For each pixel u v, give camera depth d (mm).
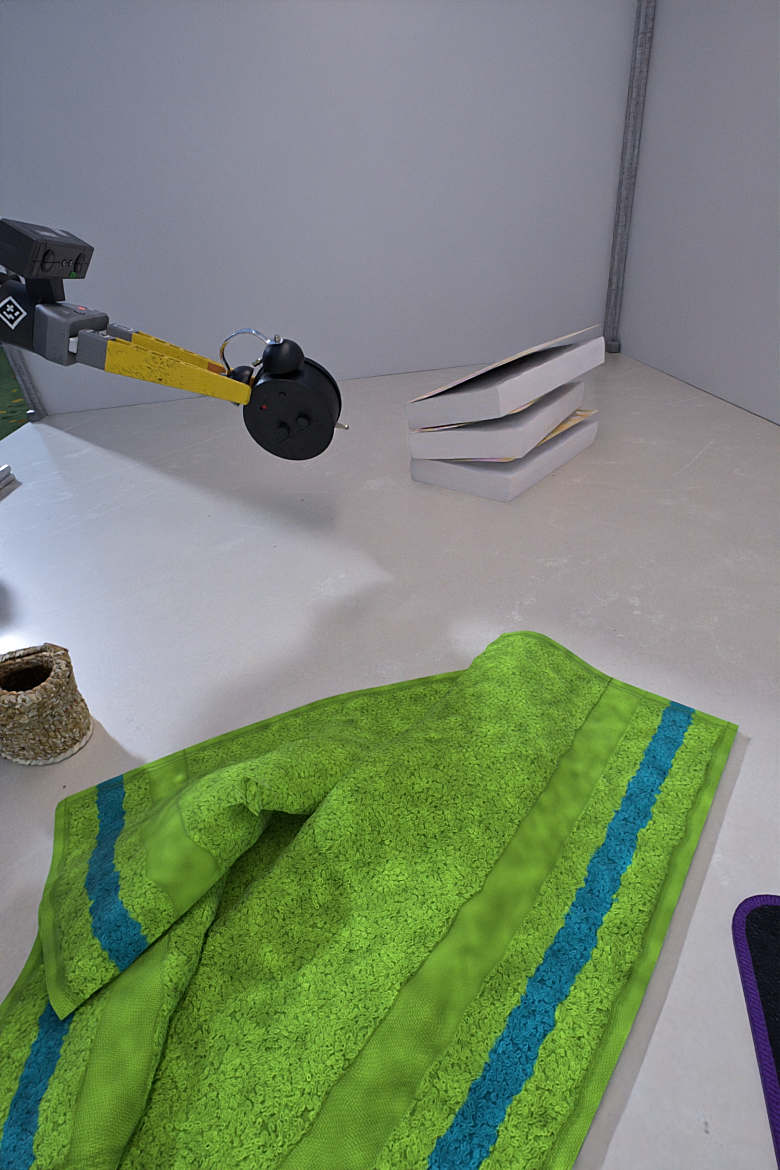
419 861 250
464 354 1093
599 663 370
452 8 831
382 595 461
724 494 551
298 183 930
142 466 788
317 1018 207
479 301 1045
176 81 852
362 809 264
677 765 294
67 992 211
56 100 854
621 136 928
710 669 356
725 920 235
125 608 482
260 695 376
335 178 930
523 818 263
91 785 326
